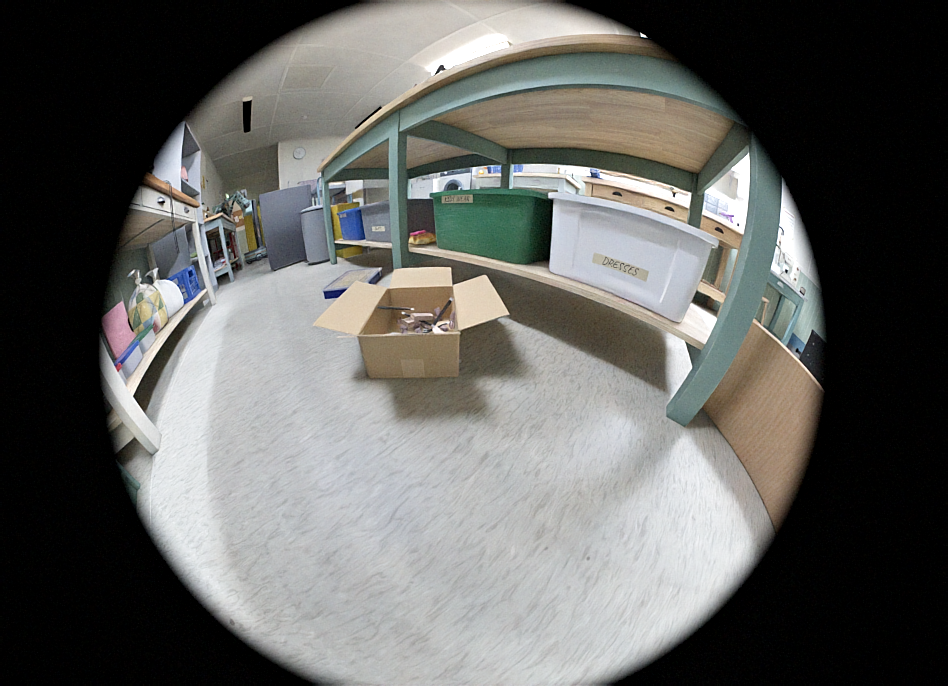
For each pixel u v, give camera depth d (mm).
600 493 274
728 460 238
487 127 703
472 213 645
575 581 165
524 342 644
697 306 1335
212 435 278
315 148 2872
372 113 2301
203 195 1358
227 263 1528
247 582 92
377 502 268
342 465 311
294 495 246
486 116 585
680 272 319
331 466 305
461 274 1218
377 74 1216
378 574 179
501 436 381
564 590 157
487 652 93
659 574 127
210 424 299
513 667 68
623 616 95
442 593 167
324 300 908
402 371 490
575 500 271
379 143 653
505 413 426
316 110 1666
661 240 325
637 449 332
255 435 318
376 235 1108
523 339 657
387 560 198
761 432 171
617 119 358
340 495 267
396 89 1696
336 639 80
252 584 95
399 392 464
